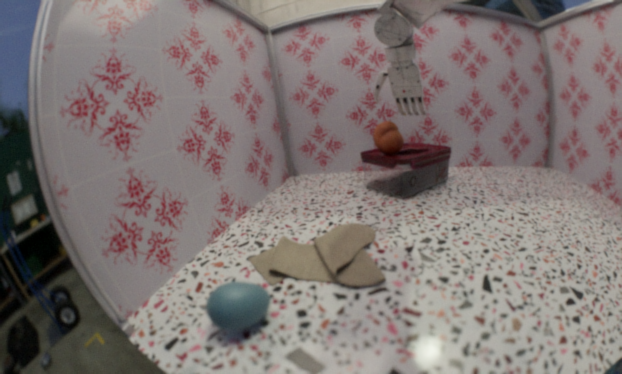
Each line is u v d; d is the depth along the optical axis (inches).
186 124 13.94
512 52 15.47
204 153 16.04
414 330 6.60
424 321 6.84
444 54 20.19
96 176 7.33
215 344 7.17
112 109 7.86
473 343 4.94
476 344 4.84
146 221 10.62
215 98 16.96
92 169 7.06
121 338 29.89
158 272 11.01
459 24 17.28
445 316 6.68
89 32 4.65
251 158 23.12
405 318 7.30
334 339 7.12
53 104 4.11
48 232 54.46
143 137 10.34
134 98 9.24
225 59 17.69
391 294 8.81
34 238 43.64
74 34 3.76
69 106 5.11
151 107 10.65
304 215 19.02
